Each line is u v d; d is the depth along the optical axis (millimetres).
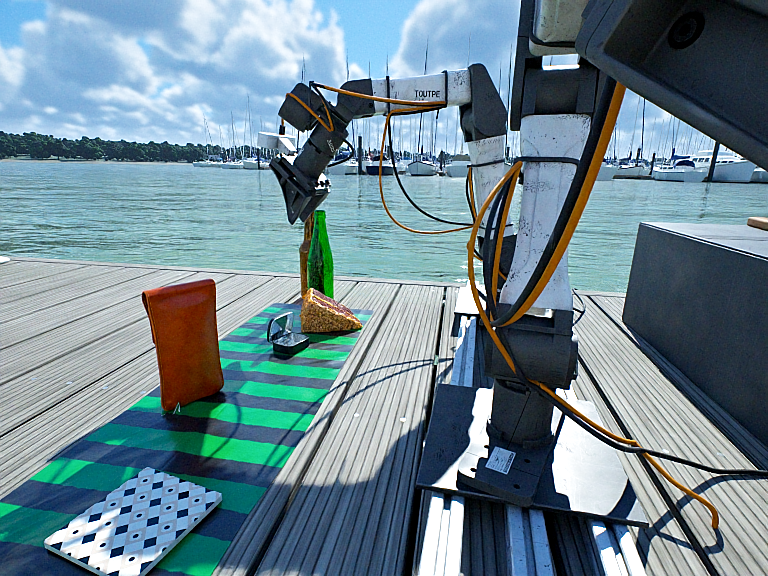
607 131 198
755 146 91
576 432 469
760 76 93
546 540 339
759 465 480
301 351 743
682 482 448
